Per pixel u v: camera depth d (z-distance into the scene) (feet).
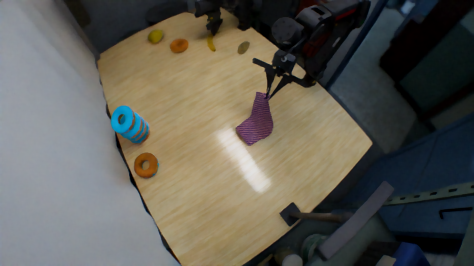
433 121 4.663
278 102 2.307
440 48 3.312
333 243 0.627
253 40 2.842
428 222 1.211
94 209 0.962
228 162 1.986
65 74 1.419
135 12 4.298
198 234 1.668
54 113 1.010
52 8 1.440
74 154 1.073
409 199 0.991
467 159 1.235
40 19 1.083
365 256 1.248
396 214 1.866
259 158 2.002
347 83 5.772
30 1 0.914
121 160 1.916
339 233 0.649
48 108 0.950
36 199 0.540
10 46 0.629
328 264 1.313
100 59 2.793
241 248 1.608
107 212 1.080
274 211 1.760
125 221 1.198
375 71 6.149
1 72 0.538
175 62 2.635
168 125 2.179
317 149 2.036
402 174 2.624
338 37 1.646
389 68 5.888
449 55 3.129
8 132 0.517
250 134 2.009
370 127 5.020
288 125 2.169
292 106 2.283
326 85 5.162
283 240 2.509
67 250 0.545
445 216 1.044
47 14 1.259
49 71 1.070
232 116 2.223
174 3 4.158
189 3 5.107
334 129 2.144
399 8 9.499
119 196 1.393
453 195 0.599
